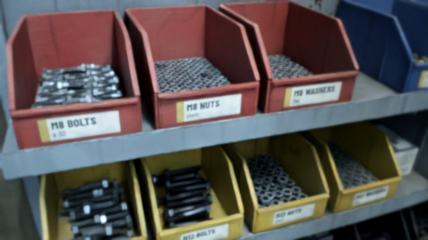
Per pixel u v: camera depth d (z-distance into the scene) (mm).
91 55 619
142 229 564
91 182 739
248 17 679
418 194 744
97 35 606
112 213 666
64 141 447
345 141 849
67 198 715
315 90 535
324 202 669
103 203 645
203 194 683
